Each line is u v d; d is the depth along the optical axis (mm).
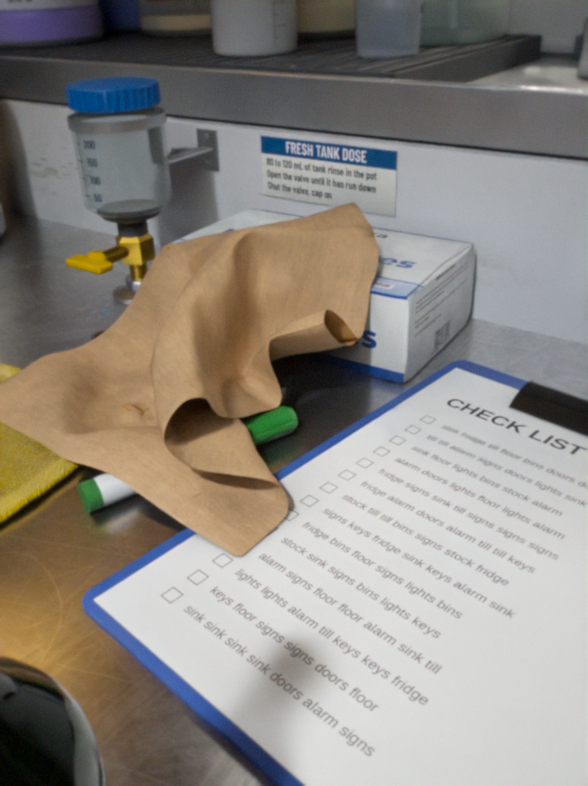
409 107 587
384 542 376
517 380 515
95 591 355
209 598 347
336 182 635
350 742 281
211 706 298
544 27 841
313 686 303
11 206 926
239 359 488
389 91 591
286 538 381
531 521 386
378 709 293
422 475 423
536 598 340
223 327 457
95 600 348
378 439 456
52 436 445
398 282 509
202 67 706
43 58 818
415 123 590
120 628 335
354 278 507
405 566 361
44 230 856
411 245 573
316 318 442
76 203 850
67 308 659
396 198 609
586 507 394
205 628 332
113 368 550
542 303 574
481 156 553
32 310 657
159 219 782
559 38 825
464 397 496
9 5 845
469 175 565
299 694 300
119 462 413
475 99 554
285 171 661
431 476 422
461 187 573
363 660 314
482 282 596
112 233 835
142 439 425
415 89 578
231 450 404
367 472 427
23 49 873
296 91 640
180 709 301
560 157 890
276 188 674
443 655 314
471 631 325
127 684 313
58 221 883
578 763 271
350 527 387
